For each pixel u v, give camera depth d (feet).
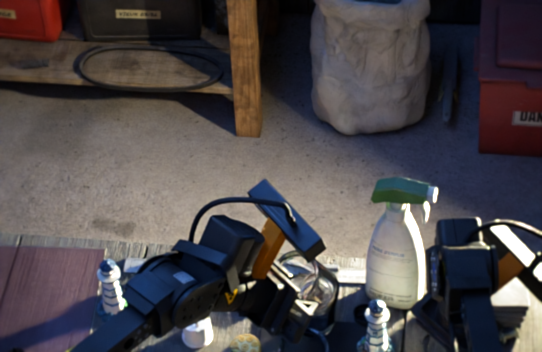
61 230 11.389
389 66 11.365
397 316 7.536
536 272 6.278
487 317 5.561
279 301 5.973
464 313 5.647
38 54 11.995
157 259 5.705
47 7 11.780
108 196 11.612
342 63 11.415
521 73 11.108
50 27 11.935
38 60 11.846
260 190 5.963
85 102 12.346
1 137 12.104
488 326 5.522
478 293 5.669
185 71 11.789
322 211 11.417
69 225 11.421
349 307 7.587
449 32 12.764
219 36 12.058
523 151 11.677
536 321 7.480
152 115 12.209
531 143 11.593
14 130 12.153
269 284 5.999
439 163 11.715
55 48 12.036
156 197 11.584
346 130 11.836
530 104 11.258
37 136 12.095
